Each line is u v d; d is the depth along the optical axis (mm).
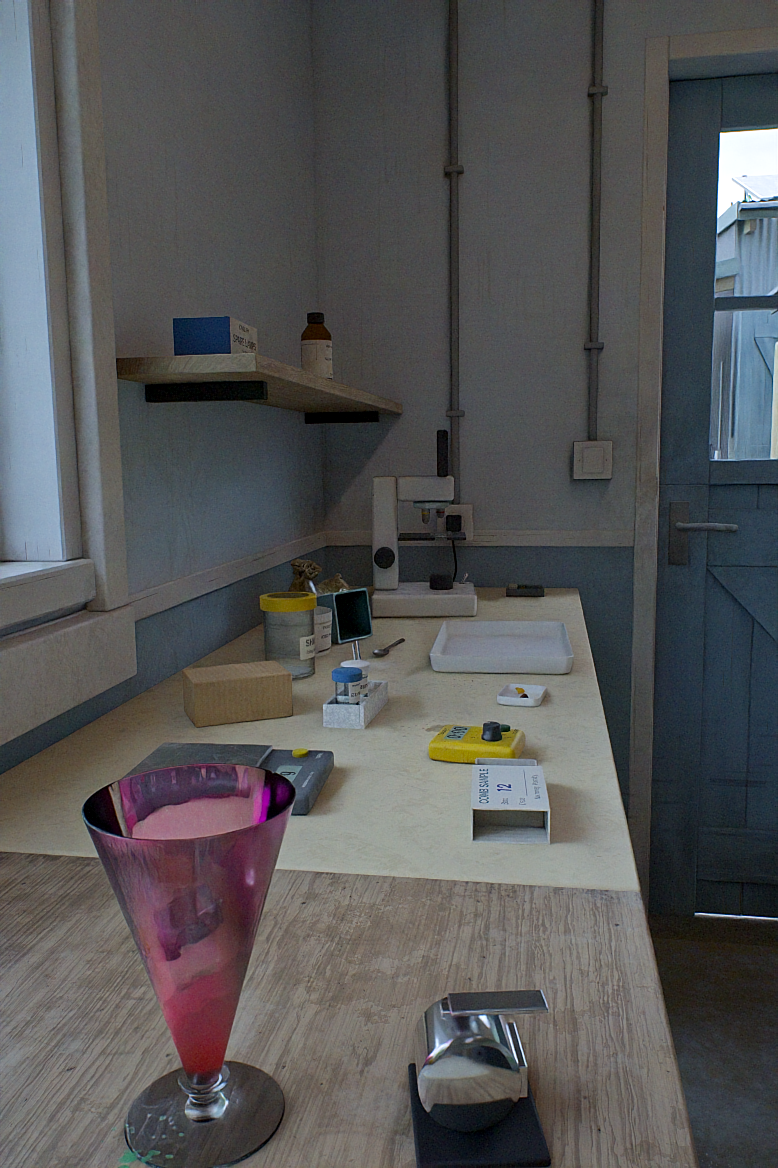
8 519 1061
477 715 1123
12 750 962
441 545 2235
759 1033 1903
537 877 688
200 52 1456
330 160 2161
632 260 2078
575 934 605
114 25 1170
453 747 943
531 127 2076
